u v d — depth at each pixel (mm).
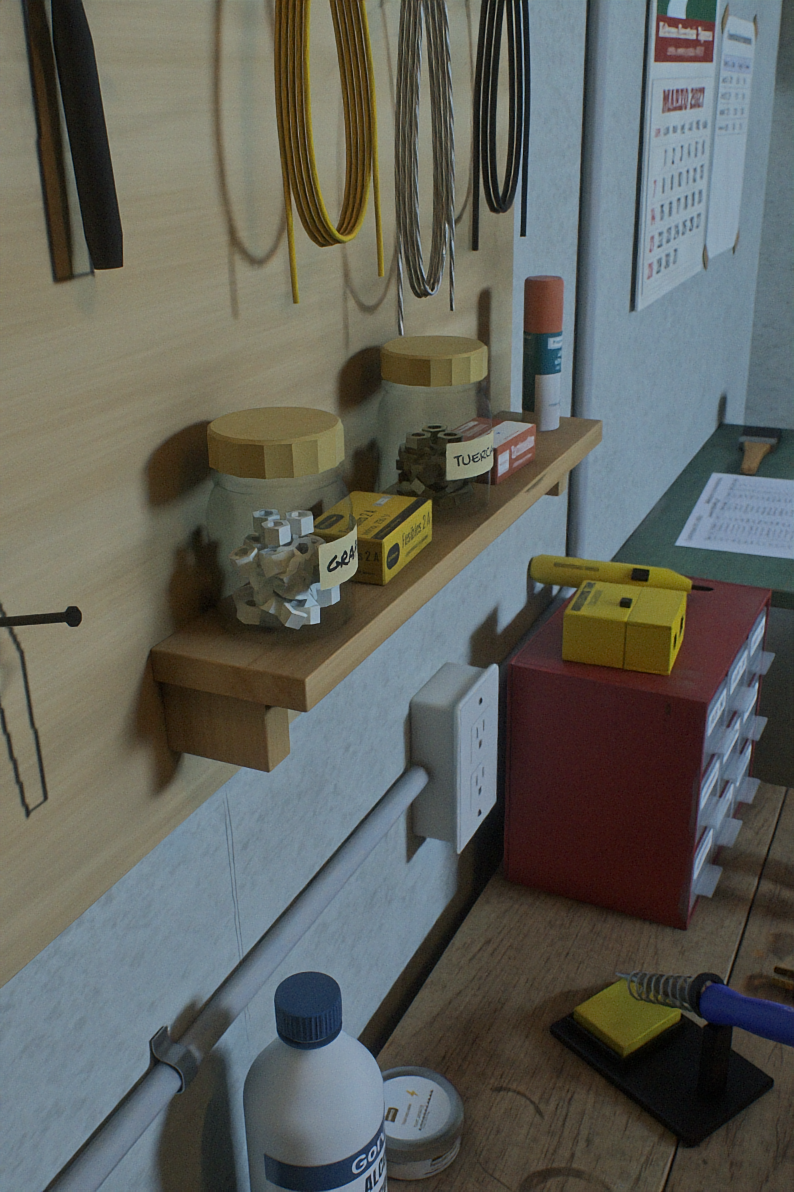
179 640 502
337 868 745
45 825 451
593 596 927
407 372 601
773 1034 695
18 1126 512
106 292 438
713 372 1702
